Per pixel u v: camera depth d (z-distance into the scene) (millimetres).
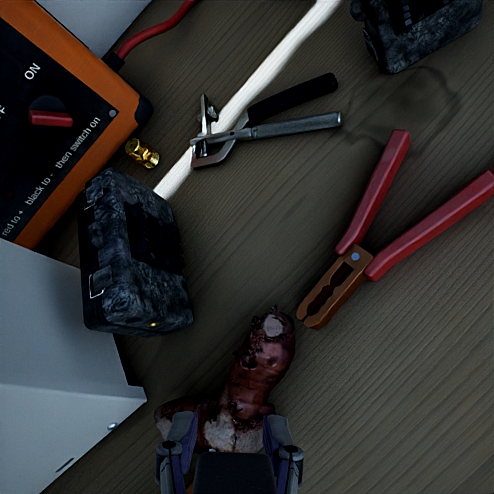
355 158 311
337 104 336
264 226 330
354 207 297
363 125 317
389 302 263
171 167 409
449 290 249
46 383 256
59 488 342
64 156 399
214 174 377
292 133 343
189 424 197
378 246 279
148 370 338
